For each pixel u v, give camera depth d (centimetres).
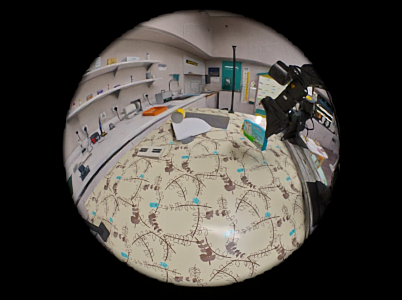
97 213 14.3
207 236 17.4
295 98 14.4
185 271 8.4
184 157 40.3
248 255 11.1
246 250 12.5
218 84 294.3
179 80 175.3
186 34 80.9
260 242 13.4
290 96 15.1
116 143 47.9
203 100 175.4
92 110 46.4
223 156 40.4
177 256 12.2
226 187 29.1
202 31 108.3
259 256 9.7
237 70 237.3
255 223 18.5
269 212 20.1
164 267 8.5
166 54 109.3
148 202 24.2
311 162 27.6
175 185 29.9
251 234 16.1
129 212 20.1
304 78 8.5
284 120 18.7
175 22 45.3
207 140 49.7
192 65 194.3
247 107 307.6
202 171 34.5
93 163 32.4
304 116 21.1
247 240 15.0
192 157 40.2
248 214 21.2
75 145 32.0
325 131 141.9
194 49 141.7
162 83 135.5
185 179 31.9
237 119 72.6
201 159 39.3
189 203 25.1
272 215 19.0
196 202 25.4
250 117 78.1
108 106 65.4
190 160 38.9
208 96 209.7
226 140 49.5
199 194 27.5
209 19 94.1
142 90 104.6
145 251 11.4
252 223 18.7
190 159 39.4
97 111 53.2
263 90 242.5
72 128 25.2
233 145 46.1
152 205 23.6
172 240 16.0
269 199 23.5
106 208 17.9
